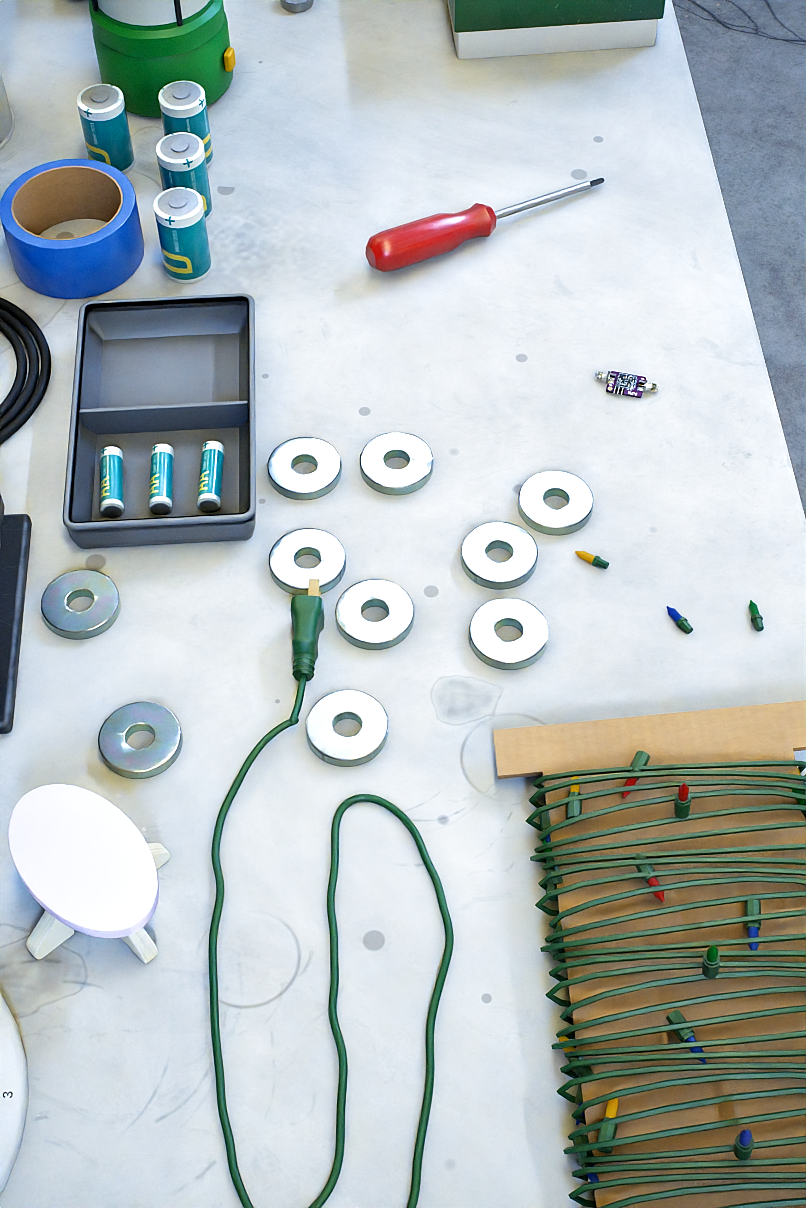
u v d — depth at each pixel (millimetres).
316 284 1181
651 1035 829
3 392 1122
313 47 1343
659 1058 806
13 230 1146
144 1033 855
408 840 919
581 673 983
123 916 834
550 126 1281
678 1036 815
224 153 1267
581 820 891
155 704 964
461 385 1121
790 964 831
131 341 1144
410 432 1097
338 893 901
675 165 1252
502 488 1068
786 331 2180
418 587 1022
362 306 1167
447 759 949
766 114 2444
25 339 1143
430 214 1223
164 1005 864
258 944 884
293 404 1113
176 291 1178
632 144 1267
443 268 1189
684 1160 792
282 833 923
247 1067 844
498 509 1057
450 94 1306
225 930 889
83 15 1372
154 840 921
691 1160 792
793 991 823
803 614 1006
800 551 1035
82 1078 842
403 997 865
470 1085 837
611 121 1284
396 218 1221
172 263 1169
